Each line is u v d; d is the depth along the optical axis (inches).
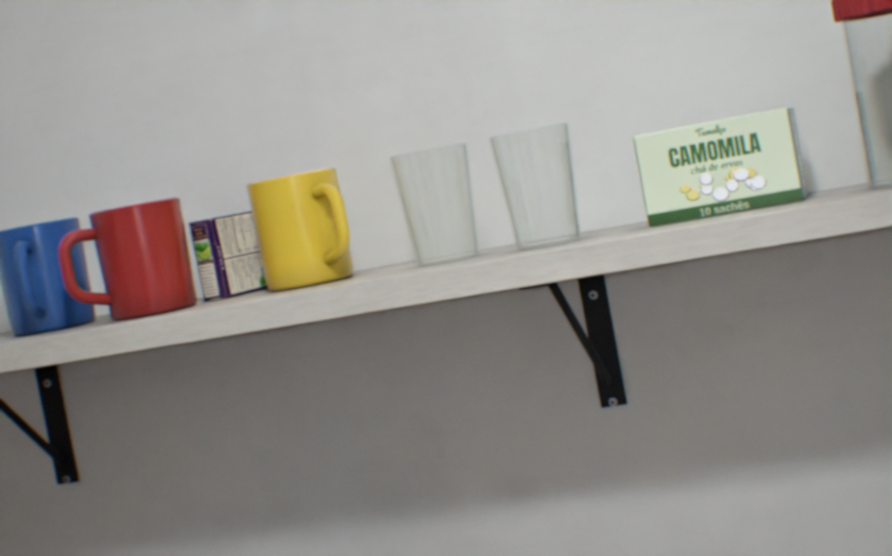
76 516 74.94
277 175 70.72
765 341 65.74
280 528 72.25
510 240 68.19
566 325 67.89
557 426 68.40
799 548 66.15
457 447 69.67
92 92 72.72
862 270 64.45
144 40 71.80
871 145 63.91
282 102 70.34
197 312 62.74
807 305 65.15
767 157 59.94
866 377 64.80
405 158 69.09
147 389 73.36
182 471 73.28
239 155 71.10
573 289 67.66
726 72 65.15
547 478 68.73
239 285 67.76
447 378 69.50
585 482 68.30
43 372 74.43
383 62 68.95
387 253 69.70
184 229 66.17
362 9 68.98
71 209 73.54
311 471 71.59
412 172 69.06
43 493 75.30
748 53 64.85
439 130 68.57
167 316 63.11
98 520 74.66
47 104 73.37
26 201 74.11
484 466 69.43
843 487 65.45
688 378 66.72
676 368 66.81
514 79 67.50
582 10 66.47
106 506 74.48
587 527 68.46
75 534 75.05
